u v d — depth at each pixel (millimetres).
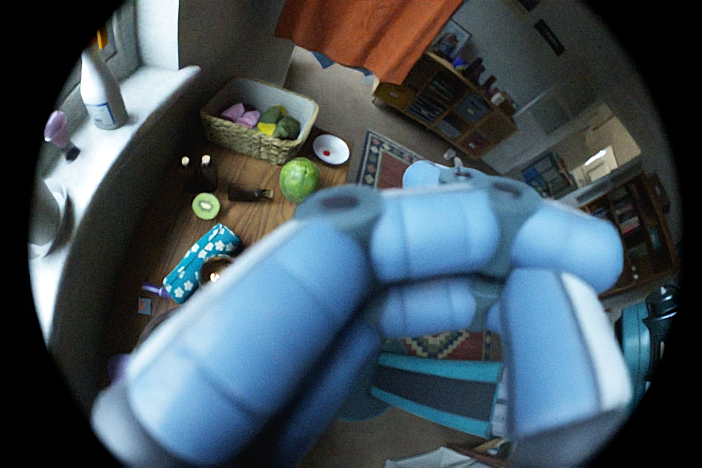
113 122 201
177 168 426
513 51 1486
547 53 1324
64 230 141
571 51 1149
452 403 529
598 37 804
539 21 1066
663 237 706
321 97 1840
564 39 1083
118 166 221
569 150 2851
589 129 2248
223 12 305
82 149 174
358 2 387
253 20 455
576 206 1668
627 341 111
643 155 895
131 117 234
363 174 1698
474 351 1590
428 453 1077
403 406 692
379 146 1902
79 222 161
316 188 492
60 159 144
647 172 858
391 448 1046
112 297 276
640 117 884
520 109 2063
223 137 460
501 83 1867
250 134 439
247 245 453
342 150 643
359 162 1733
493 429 374
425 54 1519
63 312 141
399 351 1062
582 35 916
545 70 1503
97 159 190
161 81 278
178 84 295
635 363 90
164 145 387
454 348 1513
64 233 140
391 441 1067
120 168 251
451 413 508
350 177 1639
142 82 256
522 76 1691
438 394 594
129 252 323
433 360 706
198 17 246
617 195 1117
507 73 1734
